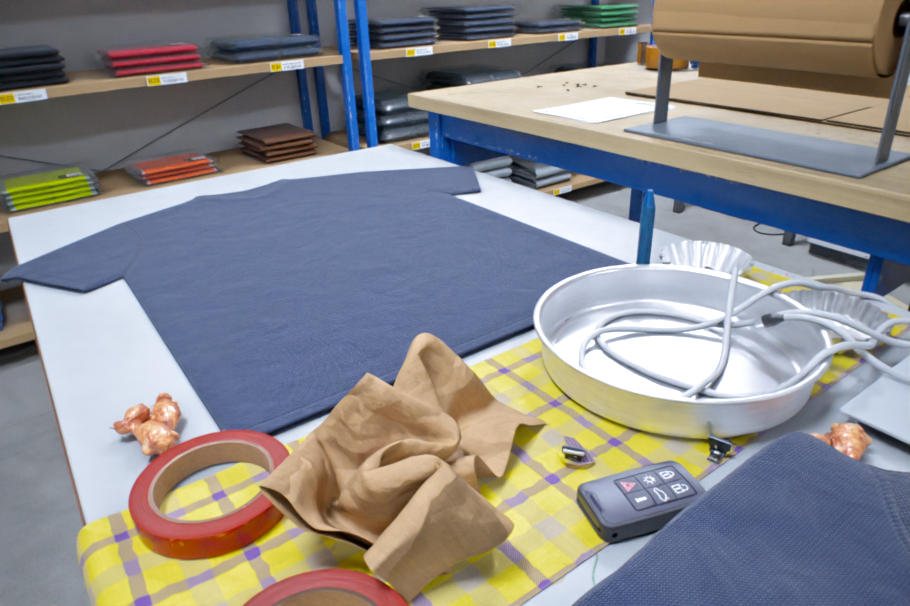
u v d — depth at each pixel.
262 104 2.816
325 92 2.909
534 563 0.380
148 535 0.388
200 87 2.642
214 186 1.147
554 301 0.615
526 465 0.458
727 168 0.821
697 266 0.739
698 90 1.256
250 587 0.370
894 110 0.730
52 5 2.252
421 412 0.415
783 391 0.452
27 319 2.214
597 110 1.126
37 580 1.354
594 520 0.396
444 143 1.401
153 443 0.470
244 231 0.913
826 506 0.343
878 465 0.444
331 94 2.987
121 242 0.891
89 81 2.027
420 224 0.912
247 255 0.830
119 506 0.435
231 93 2.723
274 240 0.875
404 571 0.351
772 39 0.767
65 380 0.582
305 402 0.530
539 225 0.905
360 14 2.422
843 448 0.438
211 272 0.784
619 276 0.658
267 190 1.097
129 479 0.459
